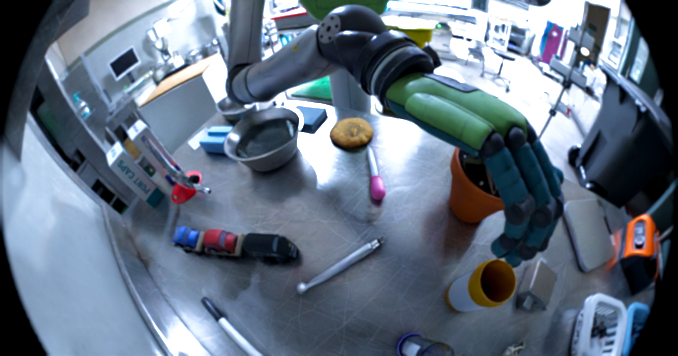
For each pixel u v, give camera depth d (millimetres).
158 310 181
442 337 177
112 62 1502
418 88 120
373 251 260
